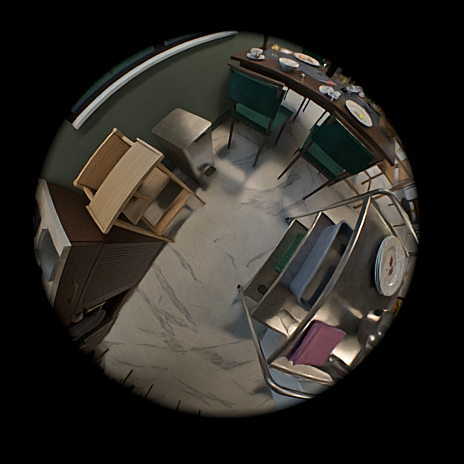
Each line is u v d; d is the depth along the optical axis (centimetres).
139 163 44.1
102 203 42.2
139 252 76.3
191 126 66.4
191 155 74.4
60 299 28.3
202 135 66.1
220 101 101.3
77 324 40.8
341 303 32.1
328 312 31.8
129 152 44.9
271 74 62.5
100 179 51.4
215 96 91.3
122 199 42.3
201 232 116.7
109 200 42.3
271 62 57.0
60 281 27.1
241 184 122.4
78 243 31.5
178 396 90.1
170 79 51.7
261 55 56.2
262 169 124.6
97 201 42.3
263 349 85.4
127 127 55.5
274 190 121.9
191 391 92.4
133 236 70.3
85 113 30.9
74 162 40.5
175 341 102.9
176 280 111.3
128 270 75.3
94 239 39.9
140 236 78.0
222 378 96.6
